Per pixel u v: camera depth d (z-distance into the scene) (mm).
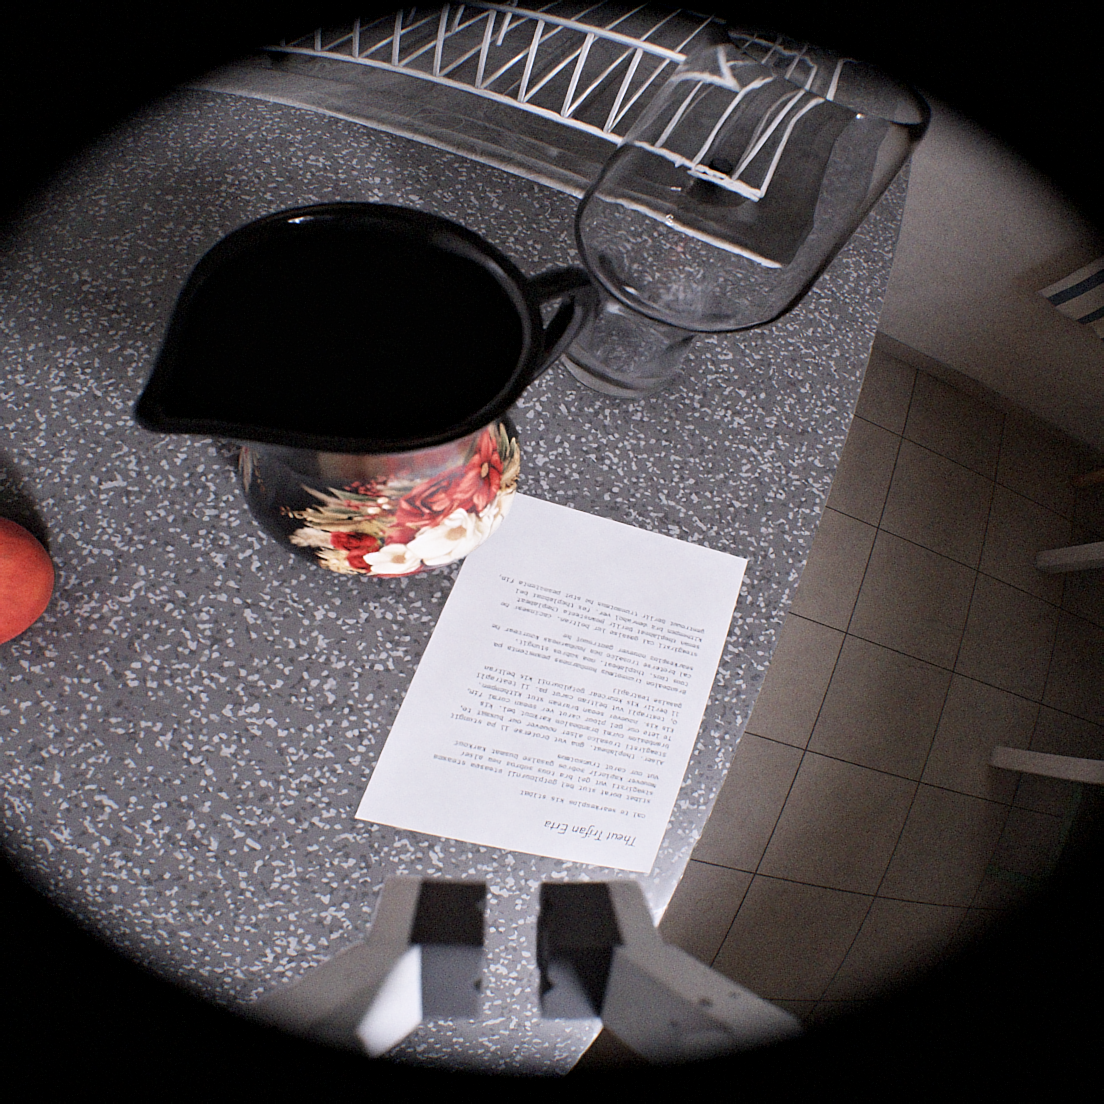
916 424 1480
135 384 239
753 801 1152
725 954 1062
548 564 257
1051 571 1439
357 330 149
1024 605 1419
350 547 178
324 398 219
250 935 197
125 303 246
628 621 258
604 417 280
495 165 305
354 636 234
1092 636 1453
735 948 1069
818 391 311
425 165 297
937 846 1211
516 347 114
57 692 205
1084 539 1528
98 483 226
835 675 1257
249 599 229
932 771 1252
